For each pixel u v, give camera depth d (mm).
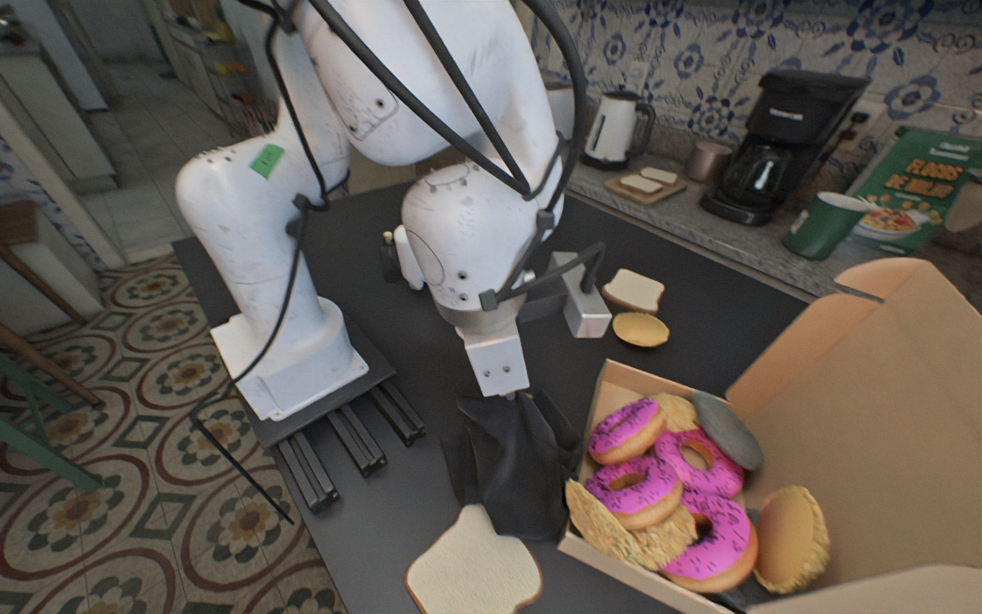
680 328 650
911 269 308
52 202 1764
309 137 354
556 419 453
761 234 949
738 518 329
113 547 1084
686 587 317
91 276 1912
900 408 278
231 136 3809
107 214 2495
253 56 3253
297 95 336
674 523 342
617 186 1092
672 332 641
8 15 2727
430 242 218
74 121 2448
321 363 428
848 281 334
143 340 1684
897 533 249
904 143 795
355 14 157
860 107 981
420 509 398
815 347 381
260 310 369
